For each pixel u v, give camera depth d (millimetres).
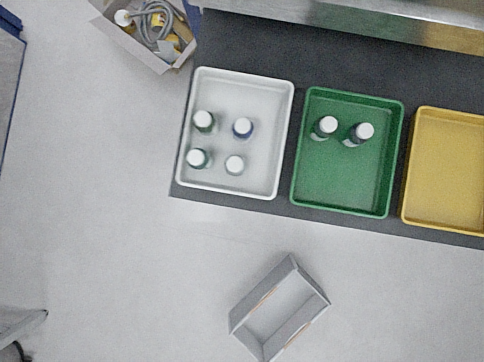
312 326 1490
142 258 1499
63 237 1501
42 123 1520
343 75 784
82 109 1523
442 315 1494
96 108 1524
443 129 776
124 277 1495
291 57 785
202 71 748
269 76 783
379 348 1487
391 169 734
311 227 1507
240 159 659
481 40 557
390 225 771
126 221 1505
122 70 1531
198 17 1014
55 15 1539
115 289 1493
